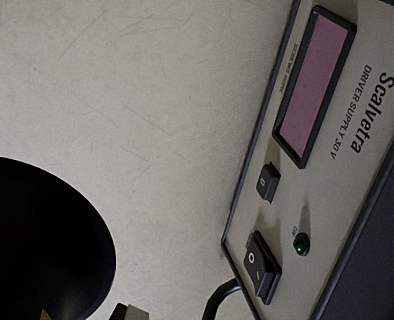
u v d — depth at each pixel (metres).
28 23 0.156
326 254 0.146
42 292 0.085
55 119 0.176
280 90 0.177
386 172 0.123
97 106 0.178
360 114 0.135
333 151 0.146
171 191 0.207
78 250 0.098
